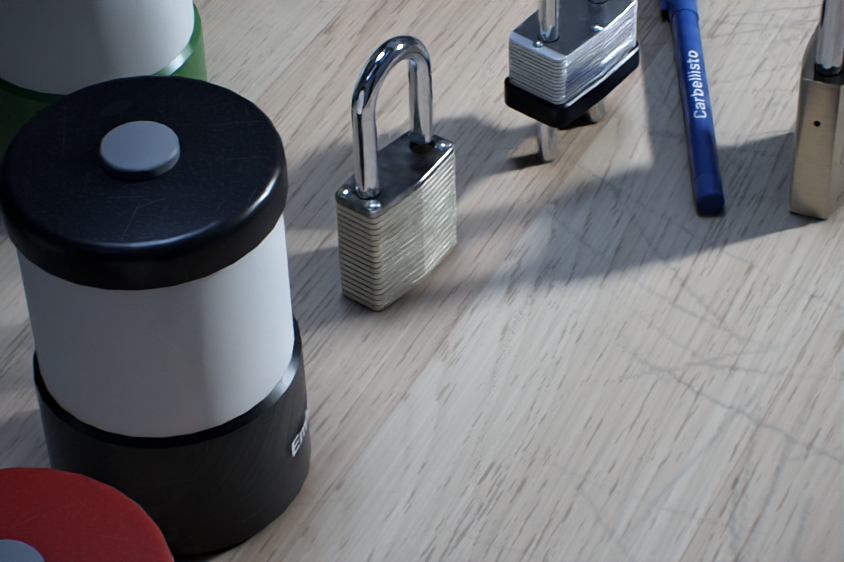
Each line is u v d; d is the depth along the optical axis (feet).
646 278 2.338
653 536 2.088
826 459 2.151
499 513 2.113
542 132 2.447
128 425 1.973
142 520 1.626
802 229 2.385
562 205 2.423
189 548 2.068
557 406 2.210
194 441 1.982
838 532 2.086
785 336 2.271
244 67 2.610
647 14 2.662
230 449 2.004
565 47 2.359
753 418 2.192
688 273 2.341
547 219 2.407
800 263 2.348
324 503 2.128
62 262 1.856
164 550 1.608
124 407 1.959
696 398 2.213
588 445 2.172
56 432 2.032
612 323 2.291
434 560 2.075
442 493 2.133
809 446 2.164
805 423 2.185
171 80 1.991
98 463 2.012
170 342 1.909
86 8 2.263
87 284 1.861
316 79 2.590
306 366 2.259
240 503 2.053
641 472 2.145
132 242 1.840
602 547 2.081
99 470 2.018
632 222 2.400
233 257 1.874
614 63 2.430
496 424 2.195
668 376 2.235
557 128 2.516
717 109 2.532
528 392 2.225
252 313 1.940
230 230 1.857
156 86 1.985
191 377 1.940
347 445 2.180
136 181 1.891
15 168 1.910
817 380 2.226
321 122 2.534
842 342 2.263
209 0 2.705
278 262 1.958
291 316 2.041
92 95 1.978
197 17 2.425
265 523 2.091
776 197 2.423
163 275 1.851
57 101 1.976
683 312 2.300
